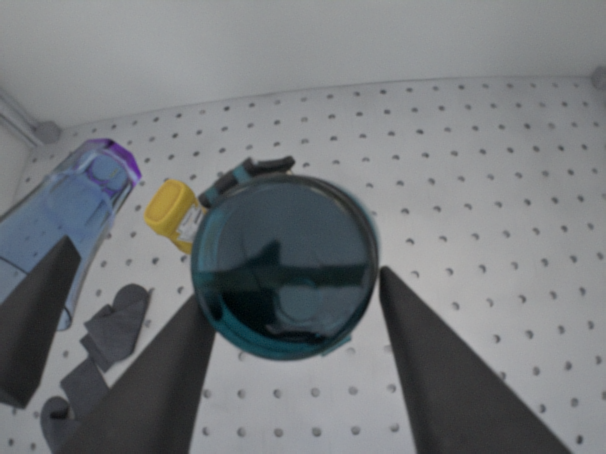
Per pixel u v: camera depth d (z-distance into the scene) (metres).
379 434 0.425
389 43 0.574
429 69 0.628
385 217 0.546
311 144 0.616
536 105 0.603
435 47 0.581
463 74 0.638
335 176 0.585
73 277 0.185
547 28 0.527
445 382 0.085
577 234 0.498
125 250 0.572
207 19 0.516
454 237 0.520
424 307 0.111
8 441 0.456
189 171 0.622
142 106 0.682
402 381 0.102
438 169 0.570
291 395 0.457
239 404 0.458
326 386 0.457
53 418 0.447
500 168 0.558
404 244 0.525
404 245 0.524
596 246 0.486
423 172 0.570
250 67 0.614
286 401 0.454
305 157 0.606
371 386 0.451
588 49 0.558
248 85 0.654
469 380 0.085
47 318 0.151
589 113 0.586
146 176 0.630
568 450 0.065
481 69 0.624
